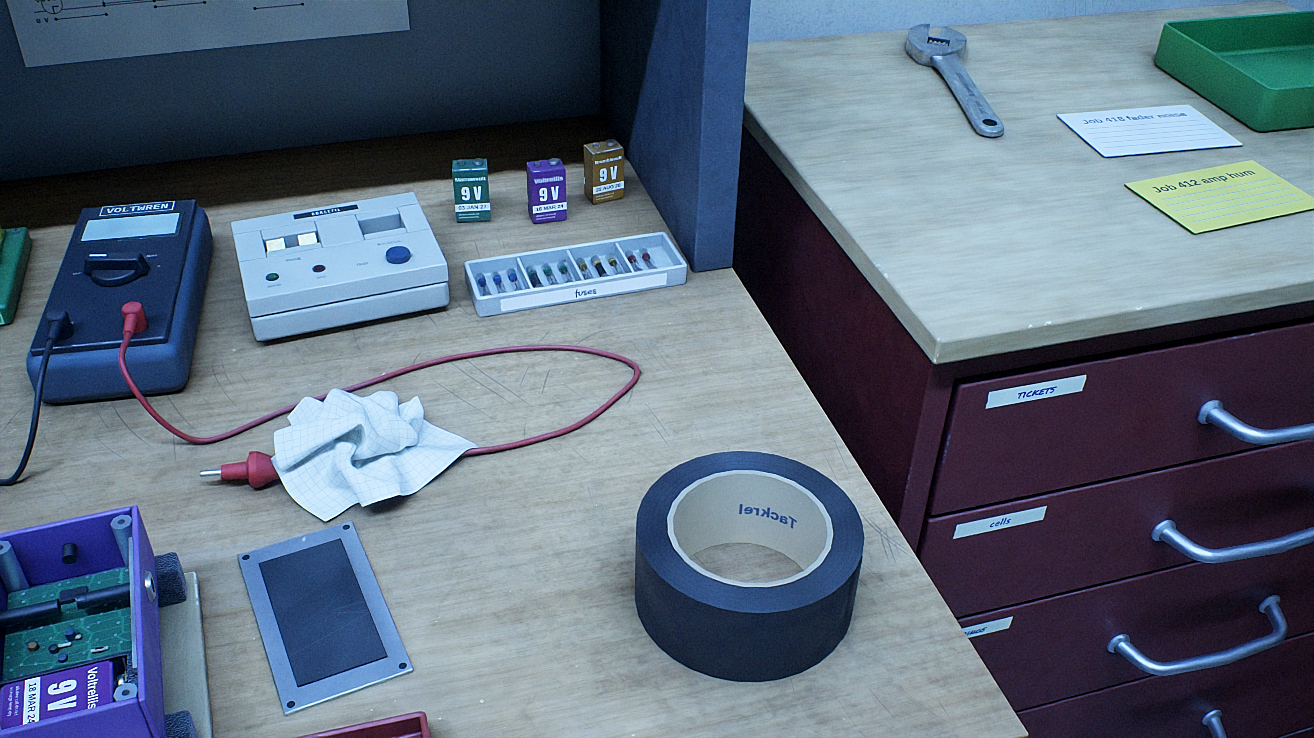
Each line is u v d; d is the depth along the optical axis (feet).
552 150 3.297
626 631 1.934
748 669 1.838
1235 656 3.231
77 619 1.740
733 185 2.691
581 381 2.463
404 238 2.649
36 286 2.697
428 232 2.672
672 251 2.798
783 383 2.474
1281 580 3.351
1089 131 3.095
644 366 2.509
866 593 2.012
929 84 3.326
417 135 3.353
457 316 2.640
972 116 3.106
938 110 3.188
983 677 1.874
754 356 2.548
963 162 2.945
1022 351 2.483
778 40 3.557
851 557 1.853
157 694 1.631
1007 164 2.944
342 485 2.157
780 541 2.070
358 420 2.125
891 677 1.871
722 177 2.670
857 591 2.016
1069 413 2.627
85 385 2.324
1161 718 3.635
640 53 2.959
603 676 1.860
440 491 2.187
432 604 1.969
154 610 1.767
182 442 2.277
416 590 1.992
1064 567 2.981
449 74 3.283
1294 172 2.962
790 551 2.065
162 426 2.313
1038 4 3.833
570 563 2.052
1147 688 3.491
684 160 2.737
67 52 2.940
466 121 3.381
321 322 2.537
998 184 2.857
